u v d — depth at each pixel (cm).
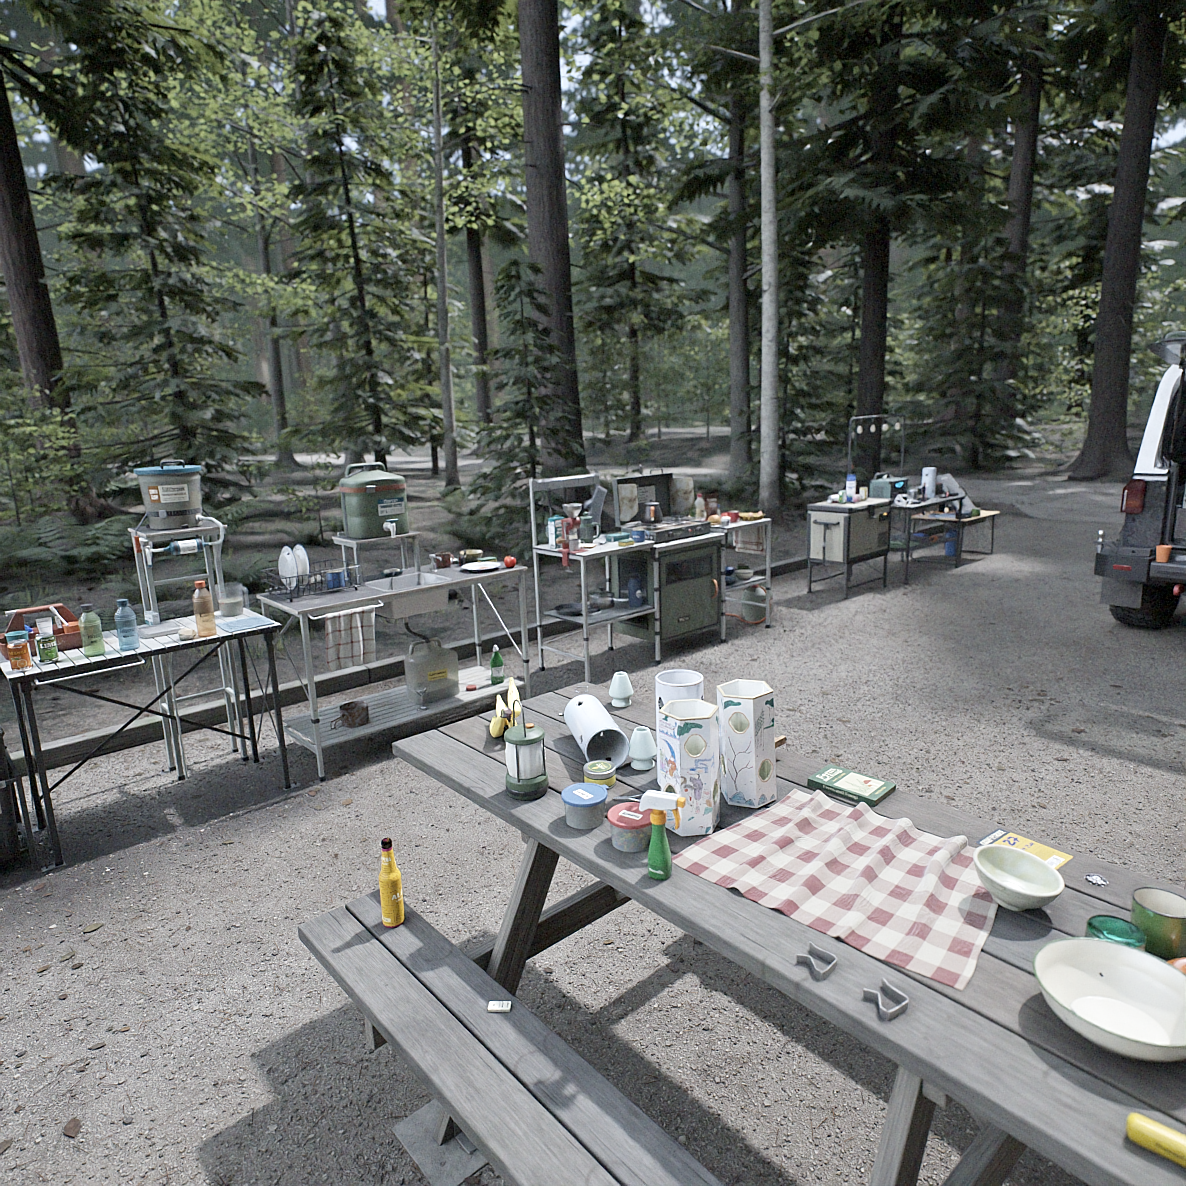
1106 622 606.6
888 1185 129.2
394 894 204.9
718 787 187.9
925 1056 121.9
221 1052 228.9
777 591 743.4
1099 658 527.4
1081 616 624.7
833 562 707.1
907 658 540.7
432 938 201.9
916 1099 130.1
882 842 175.8
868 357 1220.9
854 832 181.9
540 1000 241.7
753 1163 189.5
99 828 357.4
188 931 282.7
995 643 566.0
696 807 182.7
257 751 415.6
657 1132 146.8
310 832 344.9
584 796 190.3
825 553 709.3
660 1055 220.5
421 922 208.4
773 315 1005.7
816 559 720.2
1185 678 487.1
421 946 199.2
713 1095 207.6
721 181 1230.3
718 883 165.6
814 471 1172.2
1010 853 161.1
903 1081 131.8
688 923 155.7
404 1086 213.9
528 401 873.5
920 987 135.6
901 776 374.4
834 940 147.6
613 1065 217.8
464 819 349.9
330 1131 202.4
